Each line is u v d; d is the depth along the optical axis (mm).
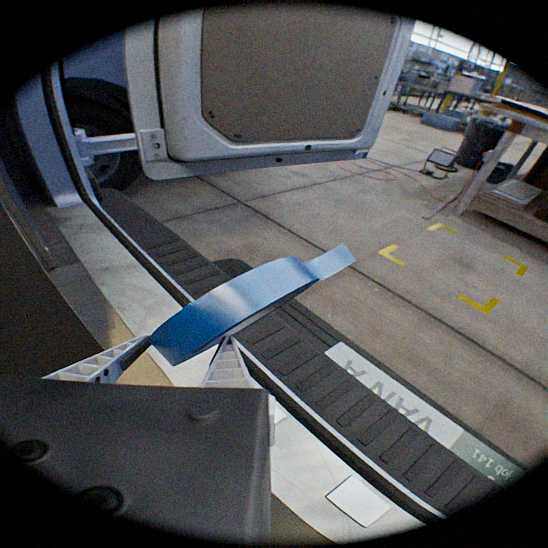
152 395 69
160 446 52
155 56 610
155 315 433
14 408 59
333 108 891
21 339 293
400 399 596
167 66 622
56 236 557
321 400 423
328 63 756
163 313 437
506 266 1647
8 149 564
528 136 1511
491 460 497
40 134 523
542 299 1445
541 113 1518
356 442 380
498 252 1758
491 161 1744
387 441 384
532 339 1219
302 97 814
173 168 889
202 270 620
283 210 1872
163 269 610
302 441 315
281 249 1546
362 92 886
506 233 1973
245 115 786
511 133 1570
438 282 1464
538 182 2312
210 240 1545
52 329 312
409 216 1988
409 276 1477
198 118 740
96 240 555
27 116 480
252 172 2300
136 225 724
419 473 348
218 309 121
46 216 608
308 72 756
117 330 404
